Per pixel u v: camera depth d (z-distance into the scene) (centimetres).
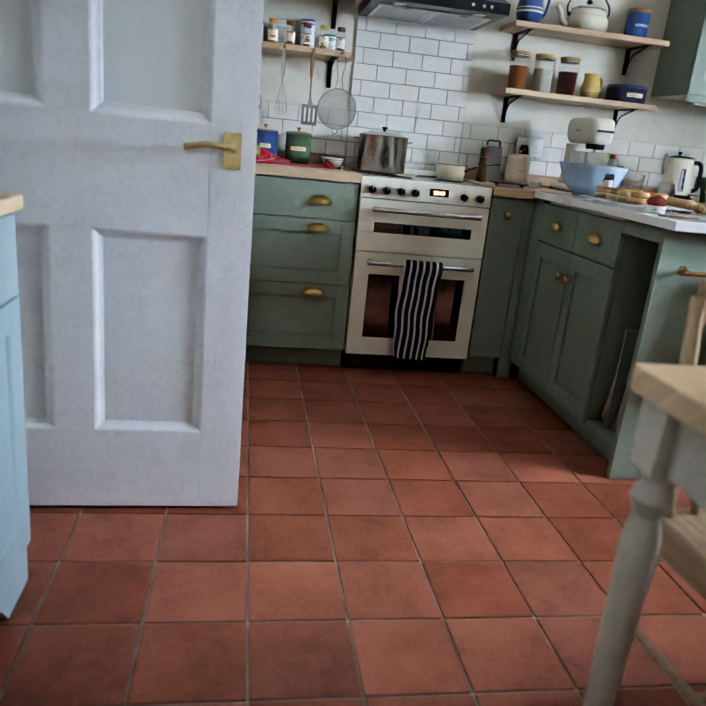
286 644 148.7
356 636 153.2
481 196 307.4
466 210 311.1
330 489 216.0
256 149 171.2
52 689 131.0
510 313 331.0
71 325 175.8
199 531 186.6
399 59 343.8
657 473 101.4
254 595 163.2
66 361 178.4
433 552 188.0
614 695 115.1
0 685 130.7
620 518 217.2
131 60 161.0
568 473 244.1
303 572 173.7
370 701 135.8
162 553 175.5
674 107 372.8
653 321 226.6
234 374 186.8
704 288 117.8
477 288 326.2
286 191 298.2
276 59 336.7
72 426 184.0
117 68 161.0
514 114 361.5
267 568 173.8
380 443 252.6
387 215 306.6
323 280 312.7
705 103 372.7
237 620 154.4
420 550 188.3
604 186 268.8
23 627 145.8
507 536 199.7
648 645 128.5
